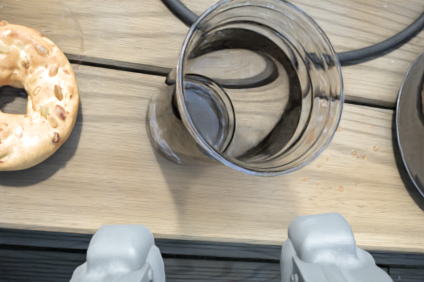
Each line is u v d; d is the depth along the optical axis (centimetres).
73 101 41.3
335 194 49.7
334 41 51.5
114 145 44.2
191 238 45.4
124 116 44.7
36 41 40.5
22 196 41.6
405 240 51.4
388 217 51.1
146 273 16.3
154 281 16.8
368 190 50.8
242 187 47.1
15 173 41.6
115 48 45.1
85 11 44.6
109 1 45.3
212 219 45.9
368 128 51.5
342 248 16.0
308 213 48.7
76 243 127.1
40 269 124.0
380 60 52.8
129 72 45.4
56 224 42.1
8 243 122.6
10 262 122.2
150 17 46.3
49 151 40.4
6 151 39.1
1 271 121.4
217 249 137.2
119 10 45.5
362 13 52.8
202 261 135.7
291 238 16.7
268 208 47.6
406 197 52.0
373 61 52.5
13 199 41.4
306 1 51.0
